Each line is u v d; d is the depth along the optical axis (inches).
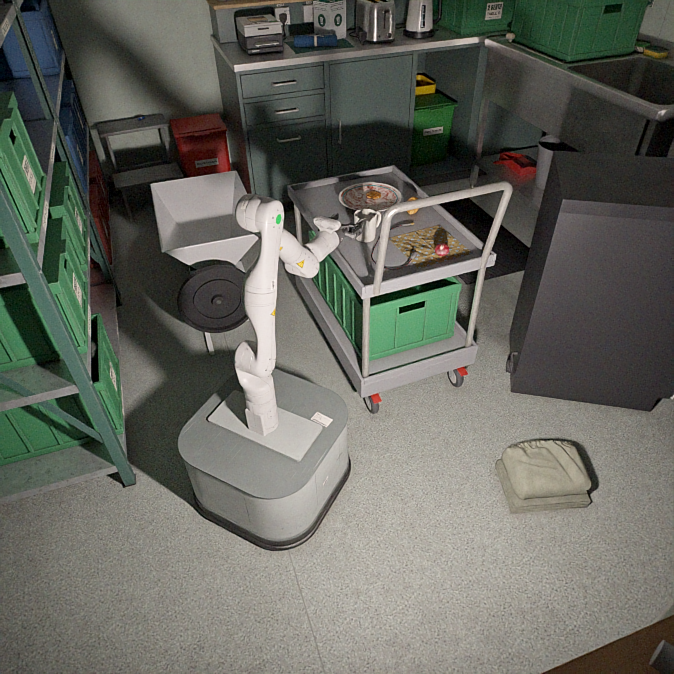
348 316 84.39
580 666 26.78
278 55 113.94
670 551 67.68
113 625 62.55
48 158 73.74
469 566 66.82
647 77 108.05
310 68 115.01
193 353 97.25
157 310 106.95
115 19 121.26
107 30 122.02
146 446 81.83
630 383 81.22
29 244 52.47
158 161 140.03
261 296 55.84
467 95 134.74
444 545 68.94
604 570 66.07
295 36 117.19
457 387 89.53
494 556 67.71
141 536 70.81
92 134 134.08
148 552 69.13
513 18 117.15
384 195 88.47
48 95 84.34
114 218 135.58
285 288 111.54
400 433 82.60
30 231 55.83
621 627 61.16
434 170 141.39
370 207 85.50
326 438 67.28
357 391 89.36
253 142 120.69
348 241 78.33
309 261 63.11
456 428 83.08
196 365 94.89
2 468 73.67
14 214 49.93
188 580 66.30
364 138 128.93
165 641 61.13
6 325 61.61
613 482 75.31
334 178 92.23
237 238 90.12
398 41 120.53
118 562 68.22
